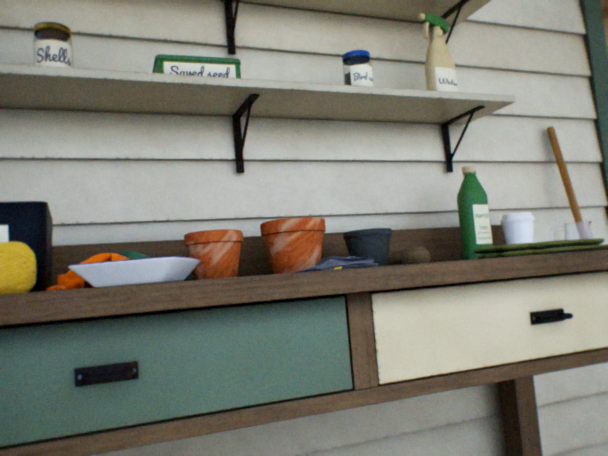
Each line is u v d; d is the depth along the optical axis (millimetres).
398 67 1668
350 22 1620
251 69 1487
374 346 863
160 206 1353
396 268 841
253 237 1401
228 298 741
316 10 1585
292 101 1365
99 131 1322
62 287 848
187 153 1390
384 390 860
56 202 1268
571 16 1955
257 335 796
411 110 1523
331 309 843
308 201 1501
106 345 720
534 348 978
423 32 1556
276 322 809
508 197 1758
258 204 1447
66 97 1212
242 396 778
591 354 1024
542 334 988
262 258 1404
